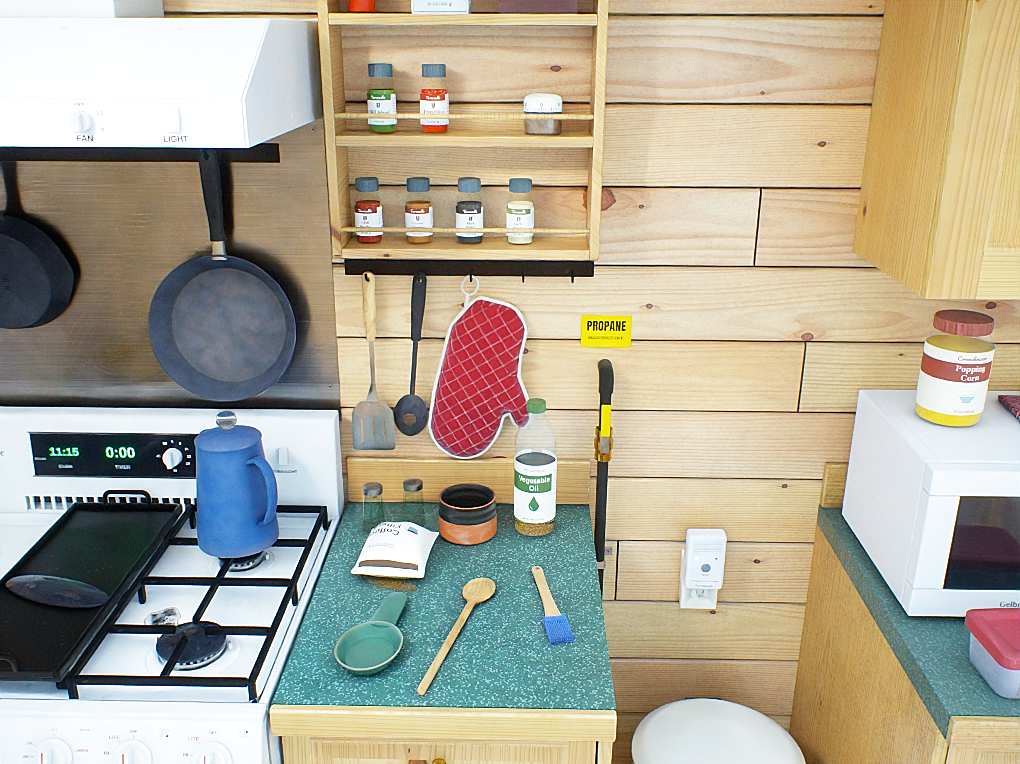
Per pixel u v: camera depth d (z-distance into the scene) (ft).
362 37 5.091
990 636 4.260
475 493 5.707
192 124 3.809
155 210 5.430
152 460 5.684
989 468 4.501
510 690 4.281
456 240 5.351
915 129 4.566
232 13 5.119
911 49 4.624
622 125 5.220
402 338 5.692
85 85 3.831
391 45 5.102
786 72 5.107
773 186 5.321
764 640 6.357
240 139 3.825
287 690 4.276
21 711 4.121
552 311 5.596
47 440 5.663
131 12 4.643
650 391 5.758
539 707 4.174
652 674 6.470
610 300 5.566
